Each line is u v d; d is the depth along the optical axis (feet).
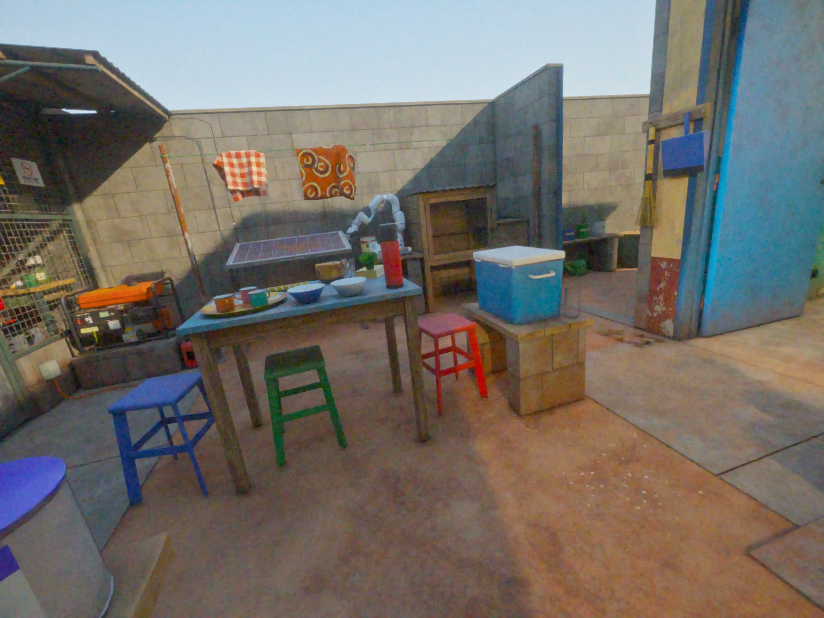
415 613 3.089
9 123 9.145
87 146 9.945
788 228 7.479
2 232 9.581
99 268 10.542
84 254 10.127
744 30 6.122
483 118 12.906
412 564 3.519
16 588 0.724
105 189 10.283
